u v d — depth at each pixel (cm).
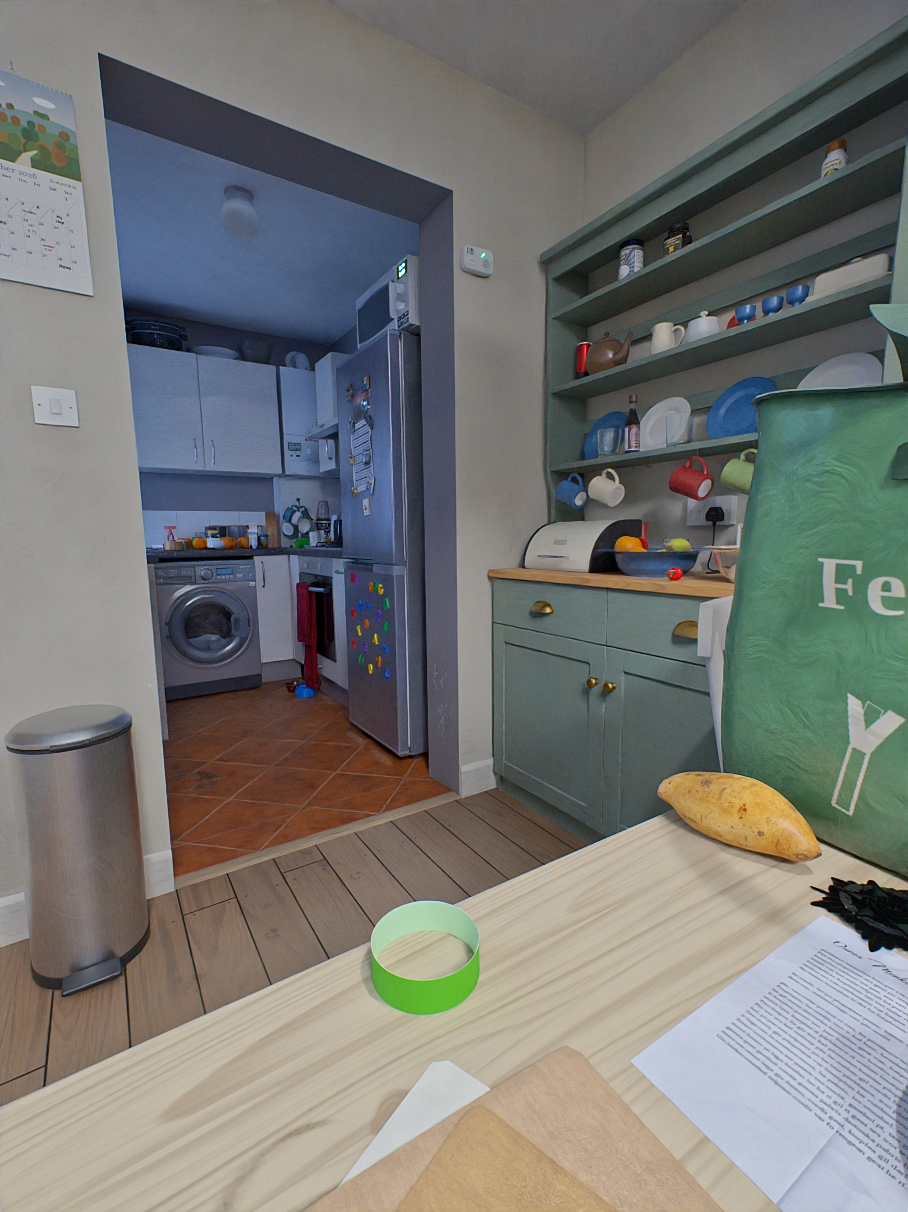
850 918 33.7
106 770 124.0
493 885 157.4
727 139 141.4
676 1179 20.7
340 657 307.3
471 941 32.2
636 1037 26.6
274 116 151.6
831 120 126.7
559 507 214.5
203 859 172.4
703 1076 24.7
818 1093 24.0
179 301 348.5
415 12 159.4
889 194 132.1
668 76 179.2
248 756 252.3
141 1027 114.2
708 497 175.0
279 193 240.6
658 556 152.8
